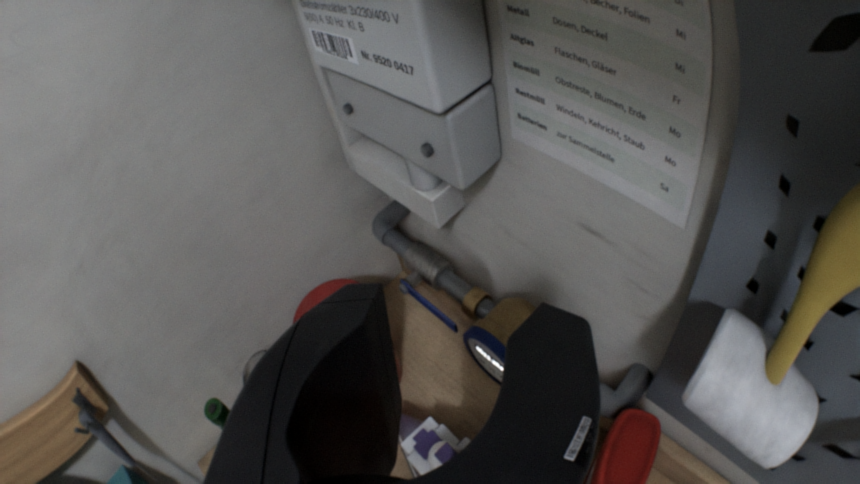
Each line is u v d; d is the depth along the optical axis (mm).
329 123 489
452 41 268
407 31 257
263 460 86
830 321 145
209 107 375
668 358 317
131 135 319
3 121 208
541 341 119
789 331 133
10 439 279
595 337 423
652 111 227
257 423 94
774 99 128
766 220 177
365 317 130
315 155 495
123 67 271
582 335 122
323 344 118
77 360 325
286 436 92
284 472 84
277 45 397
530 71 282
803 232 147
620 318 372
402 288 497
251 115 414
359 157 491
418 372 588
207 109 375
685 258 272
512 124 330
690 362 296
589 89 254
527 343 117
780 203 161
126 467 392
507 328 412
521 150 344
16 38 199
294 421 98
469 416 538
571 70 255
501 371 424
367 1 265
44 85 213
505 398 99
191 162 387
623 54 218
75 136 249
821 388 167
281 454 88
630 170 268
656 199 264
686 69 190
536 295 465
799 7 97
